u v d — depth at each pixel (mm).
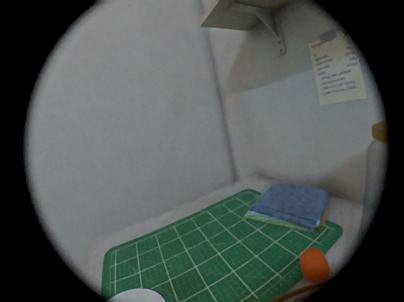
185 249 320
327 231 273
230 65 602
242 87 579
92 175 525
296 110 416
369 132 274
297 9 321
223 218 399
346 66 278
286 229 311
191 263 281
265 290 201
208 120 706
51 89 447
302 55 356
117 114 548
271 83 463
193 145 683
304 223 287
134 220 596
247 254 275
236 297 201
